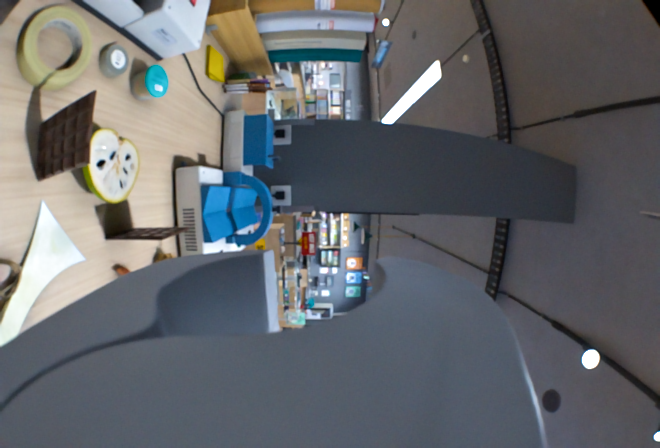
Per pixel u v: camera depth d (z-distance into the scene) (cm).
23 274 10.9
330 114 670.2
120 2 12.2
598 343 60.0
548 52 75.9
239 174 53.2
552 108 93.7
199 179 42.4
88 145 12.4
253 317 7.8
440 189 92.0
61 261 16.8
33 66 6.8
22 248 11.3
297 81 426.3
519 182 89.5
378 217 656.1
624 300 47.2
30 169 11.6
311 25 51.2
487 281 183.7
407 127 87.1
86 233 21.4
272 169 91.9
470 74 183.2
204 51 45.3
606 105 46.6
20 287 10.2
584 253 82.9
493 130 170.3
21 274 10.4
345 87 953.4
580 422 49.2
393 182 92.0
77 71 13.0
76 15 8.5
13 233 10.1
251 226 80.5
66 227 17.9
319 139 89.1
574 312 86.0
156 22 19.2
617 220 56.0
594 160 68.6
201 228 44.4
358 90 672.1
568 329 88.2
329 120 87.4
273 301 10.3
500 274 166.8
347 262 788.9
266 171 92.0
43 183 13.8
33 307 12.0
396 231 497.5
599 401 42.7
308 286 755.4
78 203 19.7
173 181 43.1
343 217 734.9
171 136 40.1
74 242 19.3
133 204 31.2
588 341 68.5
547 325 109.1
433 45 241.5
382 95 539.6
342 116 686.2
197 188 42.6
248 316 7.5
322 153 90.3
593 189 73.1
